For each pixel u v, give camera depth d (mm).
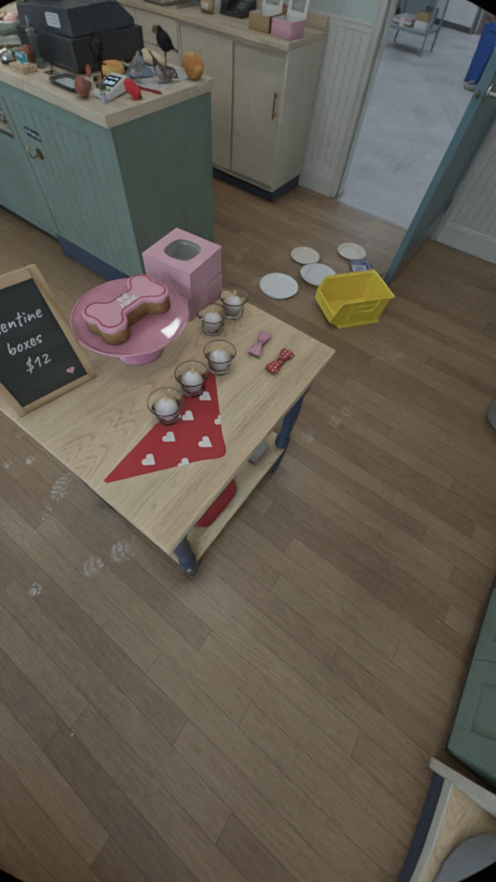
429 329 2205
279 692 1187
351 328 2164
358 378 1951
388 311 2272
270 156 2664
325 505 1547
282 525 1488
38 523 1429
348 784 1083
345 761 1110
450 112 4267
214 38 2353
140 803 1035
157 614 1285
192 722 1133
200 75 1610
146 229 1812
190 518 678
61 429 763
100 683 1171
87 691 1158
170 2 2428
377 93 4475
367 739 1140
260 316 994
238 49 2328
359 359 2029
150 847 992
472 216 2528
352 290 2244
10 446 1601
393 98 4412
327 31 2332
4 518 1431
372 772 1101
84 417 782
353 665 1241
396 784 1091
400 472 1657
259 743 1117
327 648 1263
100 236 1969
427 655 1272
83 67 1547
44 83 1482
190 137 1726
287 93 2343
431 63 5331
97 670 1188
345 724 1156
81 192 1799
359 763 1110
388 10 2119
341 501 1562
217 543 1432
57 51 1534
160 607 1297
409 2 6592
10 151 1961
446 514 1561
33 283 645
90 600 1295
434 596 1378
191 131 1713
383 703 1191
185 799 1044
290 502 1545
